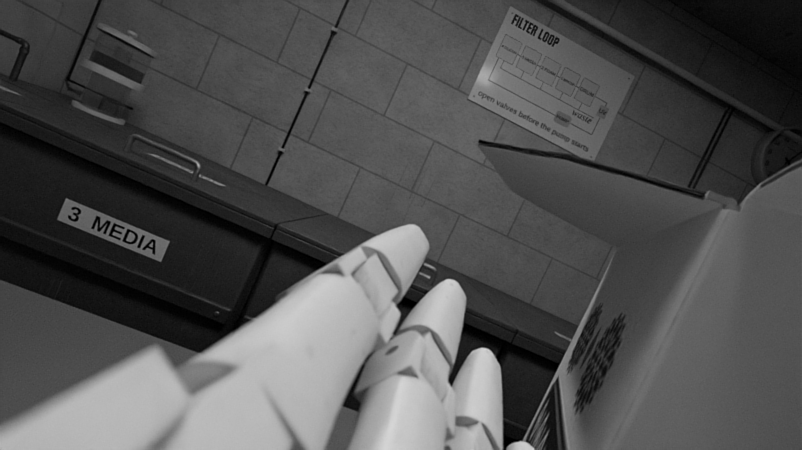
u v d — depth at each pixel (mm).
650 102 1464
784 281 90
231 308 700
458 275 1233
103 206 661
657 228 154
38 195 650
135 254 674
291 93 1334
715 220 100
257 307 704
